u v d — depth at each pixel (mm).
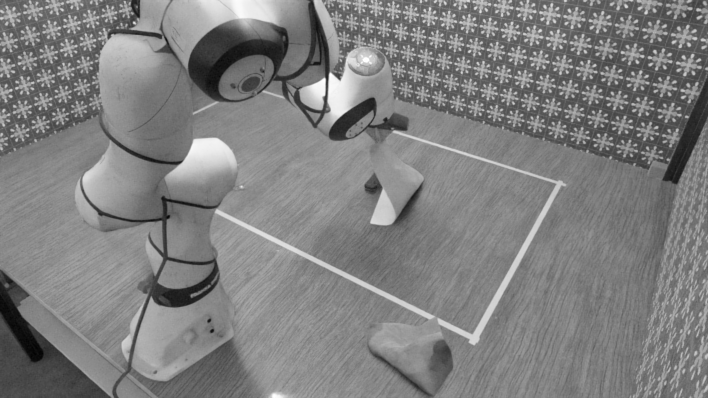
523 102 1551
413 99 1787
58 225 1227
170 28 526
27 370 1759
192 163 765
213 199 805
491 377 870
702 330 556
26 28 1447
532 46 1449
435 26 1597
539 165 1451
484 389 850
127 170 667
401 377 871
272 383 862
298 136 1601
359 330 957
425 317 983
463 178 1395
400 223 1230
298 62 650
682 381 555
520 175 1407
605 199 1309
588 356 903
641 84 1329
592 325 963
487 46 1529
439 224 1226
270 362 898
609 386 852
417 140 1576
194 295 871
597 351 912
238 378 870
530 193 1333
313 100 900
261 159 1484
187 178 760
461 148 1534
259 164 1461
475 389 851
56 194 1338
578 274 1079
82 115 1688
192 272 851
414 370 849
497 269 1094
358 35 1787
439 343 852
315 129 1640
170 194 752
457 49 1592
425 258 1125
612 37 1314
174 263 825
